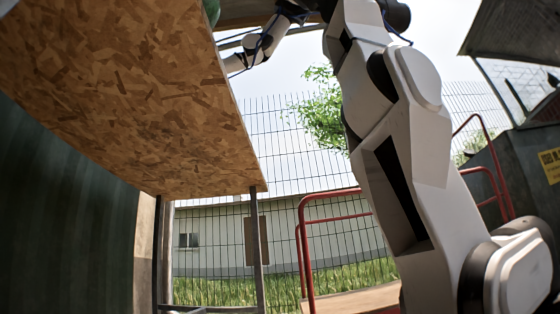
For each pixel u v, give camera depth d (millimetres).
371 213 1290
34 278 424
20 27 231
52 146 604
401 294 291
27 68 310
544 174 763
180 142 658
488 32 1617
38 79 346
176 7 307
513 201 863
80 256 659
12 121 432
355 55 391
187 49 383
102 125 534
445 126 268
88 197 773
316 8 637
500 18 1578
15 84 330
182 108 526
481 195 1134
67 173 672
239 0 2385
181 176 877
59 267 536
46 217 542
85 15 271
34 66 314
